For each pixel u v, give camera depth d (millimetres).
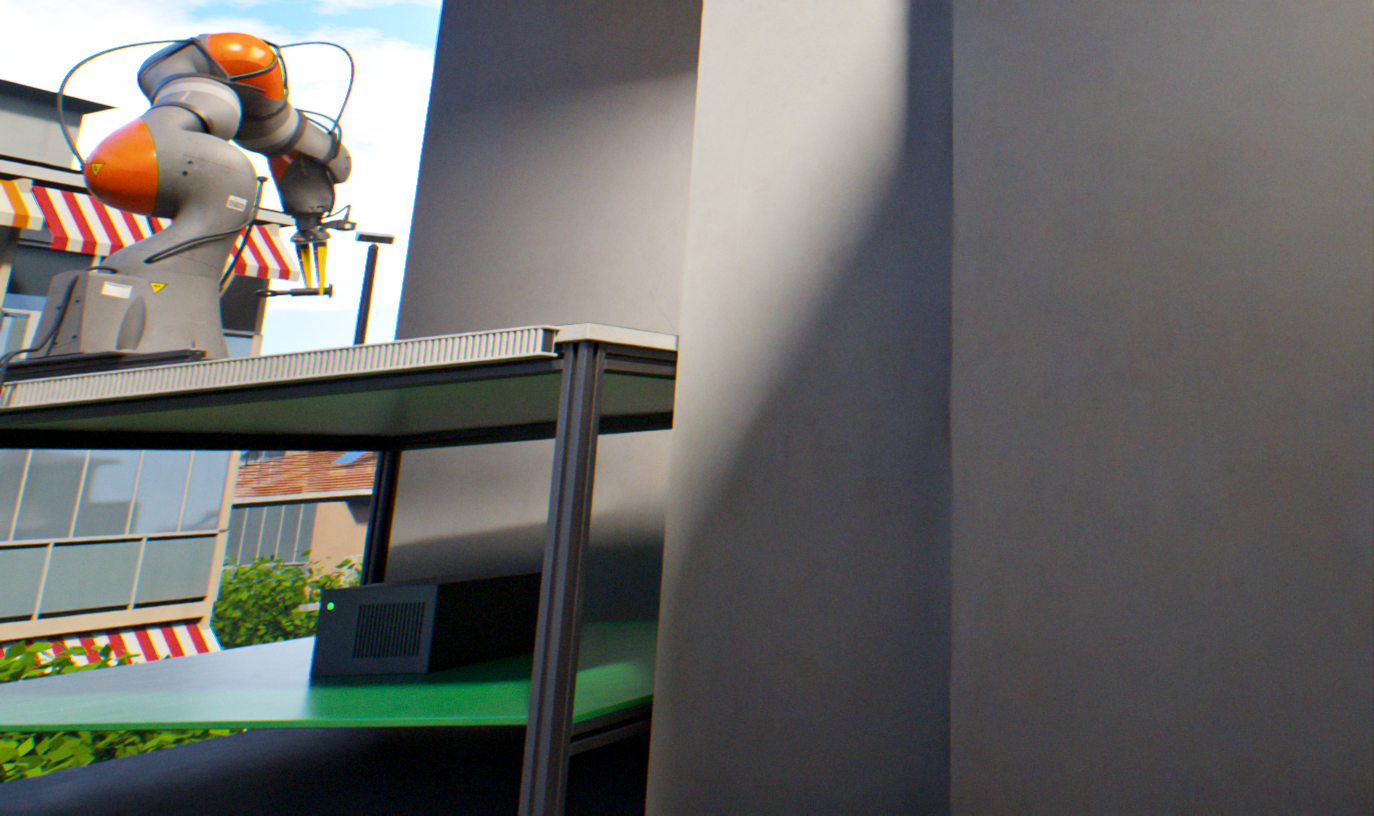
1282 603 1245
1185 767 1231
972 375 1424
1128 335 1377
